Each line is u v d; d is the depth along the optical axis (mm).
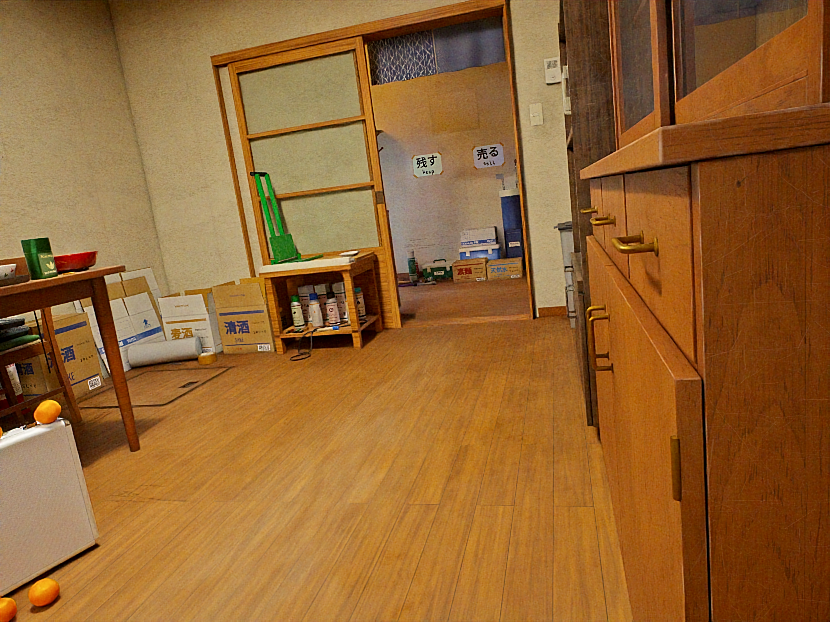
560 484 1546
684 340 449
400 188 6004
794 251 371
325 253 3757
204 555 1423
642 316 599
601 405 1439
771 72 493
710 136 363
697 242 391
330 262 3225
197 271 4062
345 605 1178
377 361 3008
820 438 392
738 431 404
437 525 1425
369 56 3645
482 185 5800
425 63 3581
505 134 5642
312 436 2100
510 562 1248
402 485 1650
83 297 1992
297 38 3485
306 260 3462
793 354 385
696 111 753
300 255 3742
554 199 3388
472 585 1190
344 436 2062
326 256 3705
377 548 1361
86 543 1497
